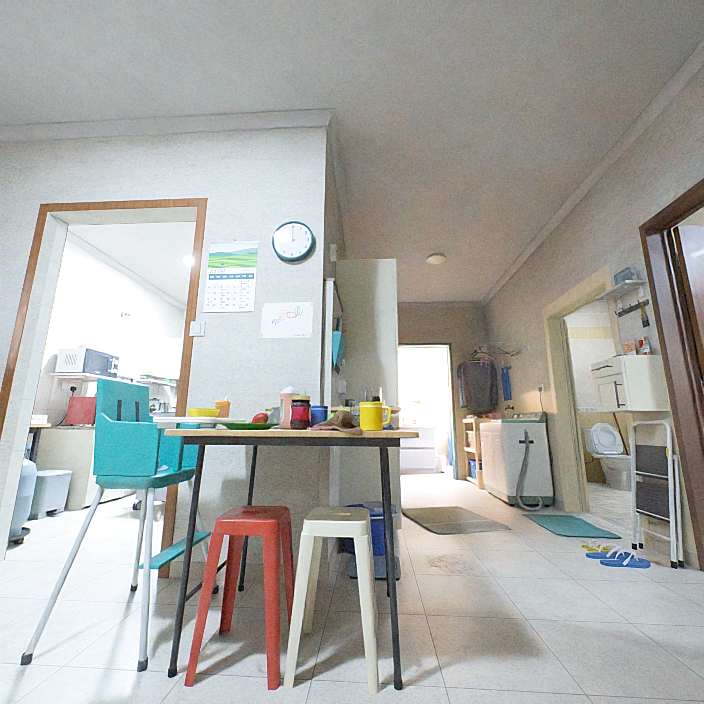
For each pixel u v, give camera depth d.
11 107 2.181
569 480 3.191
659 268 2.178
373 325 2.607
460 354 5.377
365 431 1.101
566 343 3.466
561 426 3.291
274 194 2.144
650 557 2.056
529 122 2.264
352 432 1.092
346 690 1.004
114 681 1.033
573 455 3.232
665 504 2.009
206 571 1.097
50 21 1.715
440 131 2.337
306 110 2.177
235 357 1.946
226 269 2.056
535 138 2.389
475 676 1.064
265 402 1.883
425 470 5.616
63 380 3.554
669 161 2.055
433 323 5.506
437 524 2.693
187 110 2.194
